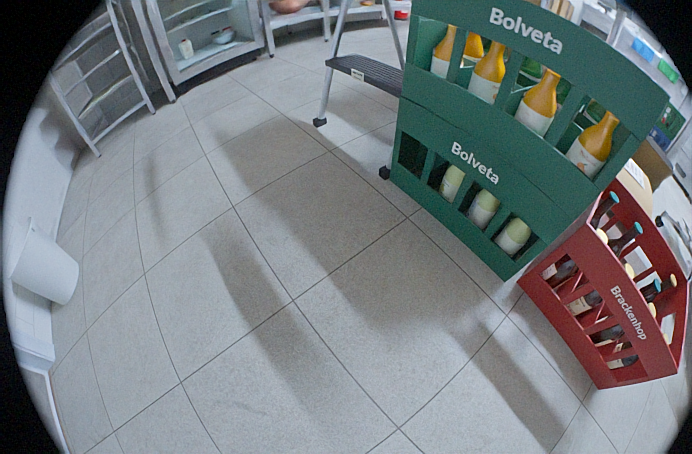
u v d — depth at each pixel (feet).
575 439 1.078
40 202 1.540
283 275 1.738
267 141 2.476
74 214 2.094
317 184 2.150
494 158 1.207
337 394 1.369
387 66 1.837
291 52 4.133
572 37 0.469
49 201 1.806
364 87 3.104
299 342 1.518
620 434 0.975
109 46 2.091
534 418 1.226
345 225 1.944
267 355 1.467
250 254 1.813
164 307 1.572
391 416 1.305
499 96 0.947
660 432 0.775
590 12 2.545
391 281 1.730
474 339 1.530
